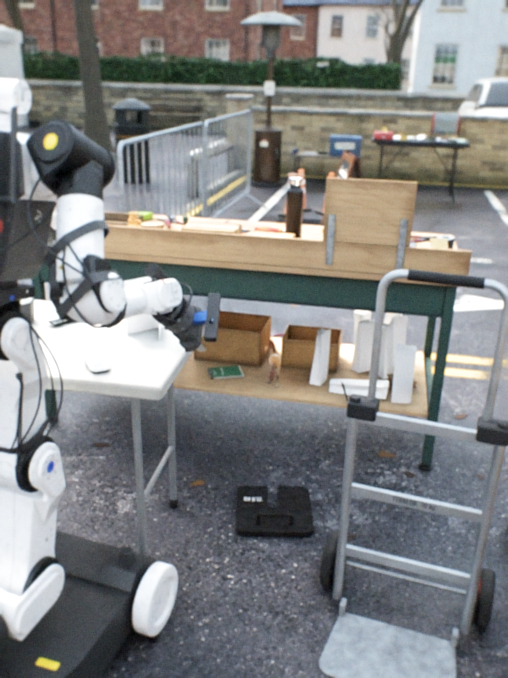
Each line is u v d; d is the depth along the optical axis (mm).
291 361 3051
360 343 2981
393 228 2398
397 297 2526
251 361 3066
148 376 1838
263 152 9123
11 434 1549
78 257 1247
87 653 1664
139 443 1991
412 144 8351
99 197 1304
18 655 1652
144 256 2636
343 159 5593
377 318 1687
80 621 1758
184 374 2974
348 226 2428
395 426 1761
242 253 2549
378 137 8448
